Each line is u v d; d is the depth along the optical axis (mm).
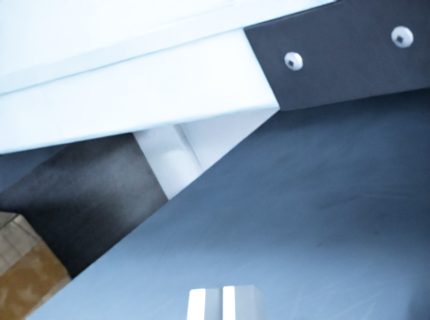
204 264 493
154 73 312
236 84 286
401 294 370
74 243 1101
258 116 1009
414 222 423
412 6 223
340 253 429
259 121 1012
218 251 500
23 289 864
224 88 291
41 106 375
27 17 345
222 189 592
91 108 351
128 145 1167
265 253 469
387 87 243
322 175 532
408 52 232
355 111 611
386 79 242
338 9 239
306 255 444
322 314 385
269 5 256
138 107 329
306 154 578
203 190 608
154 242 560
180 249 529
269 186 556
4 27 361
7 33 362
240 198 561
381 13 231
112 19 311
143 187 1178
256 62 275
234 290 178
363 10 234
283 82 269
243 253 482
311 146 588
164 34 294
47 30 341
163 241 554
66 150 1104
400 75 238
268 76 271
